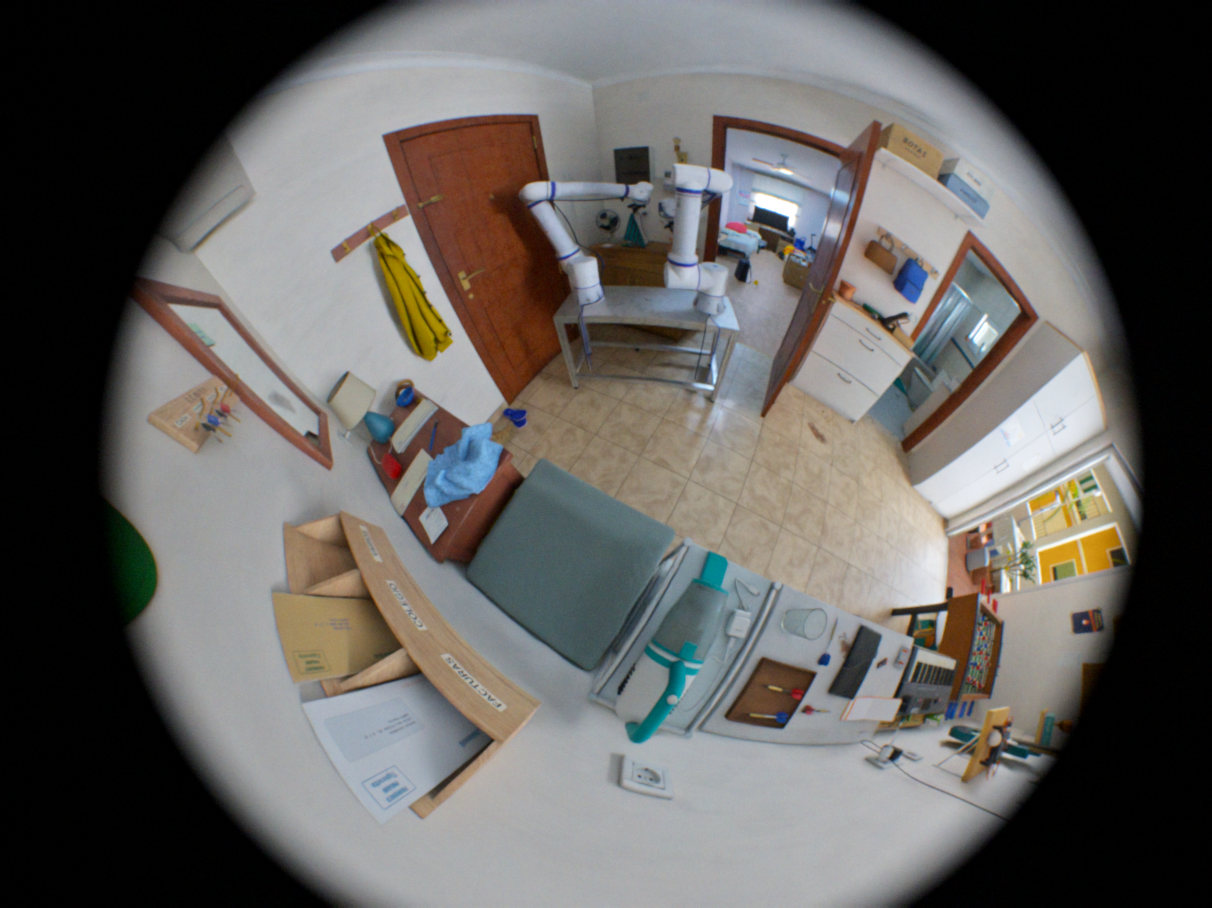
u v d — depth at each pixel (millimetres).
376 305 567
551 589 582
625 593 555
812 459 1468
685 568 449
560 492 678
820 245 741
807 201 2154
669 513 1388
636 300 1285
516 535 640
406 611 188
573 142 588
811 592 1090
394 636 167
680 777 158
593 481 1501
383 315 633
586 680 435
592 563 602
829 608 425
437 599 375
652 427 1644
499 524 646
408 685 120
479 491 575
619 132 559
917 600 793
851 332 1021
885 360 941
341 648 83
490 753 88
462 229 682
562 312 1272
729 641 364
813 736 238
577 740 208
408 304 645
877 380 1103
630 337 2099
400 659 126
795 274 2657
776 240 3732
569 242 1039
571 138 547
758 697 350
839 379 1373
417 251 572
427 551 543
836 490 1349
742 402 1707
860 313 861
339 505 293
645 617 403
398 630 148
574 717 269
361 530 232
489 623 446
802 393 1740
